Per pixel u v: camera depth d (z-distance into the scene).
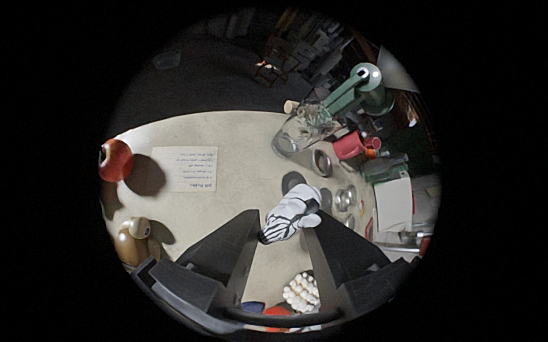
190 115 0.146
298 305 0.099
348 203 0.268
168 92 0.779
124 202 0.066
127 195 0.072
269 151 0.200
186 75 0.922
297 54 1.650
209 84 1.077
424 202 0.283
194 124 0.148
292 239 0.181
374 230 0.418
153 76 0.620
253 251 0.065
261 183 0.180
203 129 0.154
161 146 0.115
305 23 0.860
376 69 0.068
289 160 0.216
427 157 0.590
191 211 0.123
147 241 0.073
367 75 0.084
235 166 0.167
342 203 0.274
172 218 0.107
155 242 0.080
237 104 1.202
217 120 0.168
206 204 0.135
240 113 0.192
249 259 0.054
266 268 0.147
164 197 0.108
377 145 0.438
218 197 0.145
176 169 0.124
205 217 0.130
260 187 0.177
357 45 1.172
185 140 0.137
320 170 0.233
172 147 0.125
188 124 0.142
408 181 0.266
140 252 0.052
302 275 0.160
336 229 0.055
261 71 1.645
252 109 1.284
